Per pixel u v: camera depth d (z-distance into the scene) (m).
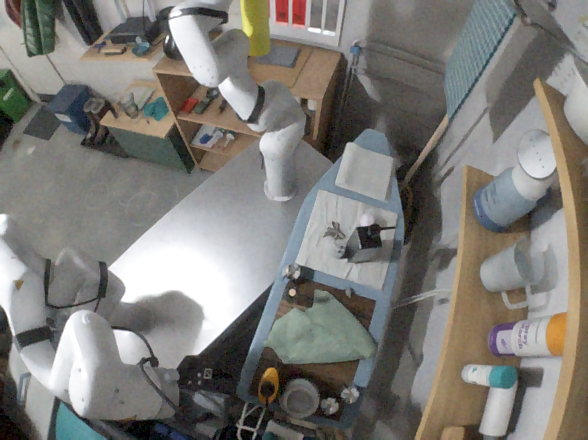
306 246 0.797
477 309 0.434
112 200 1.822
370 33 0.984
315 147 1.275
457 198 0.955
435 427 0.358
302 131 0.790
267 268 0.924
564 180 0.235
